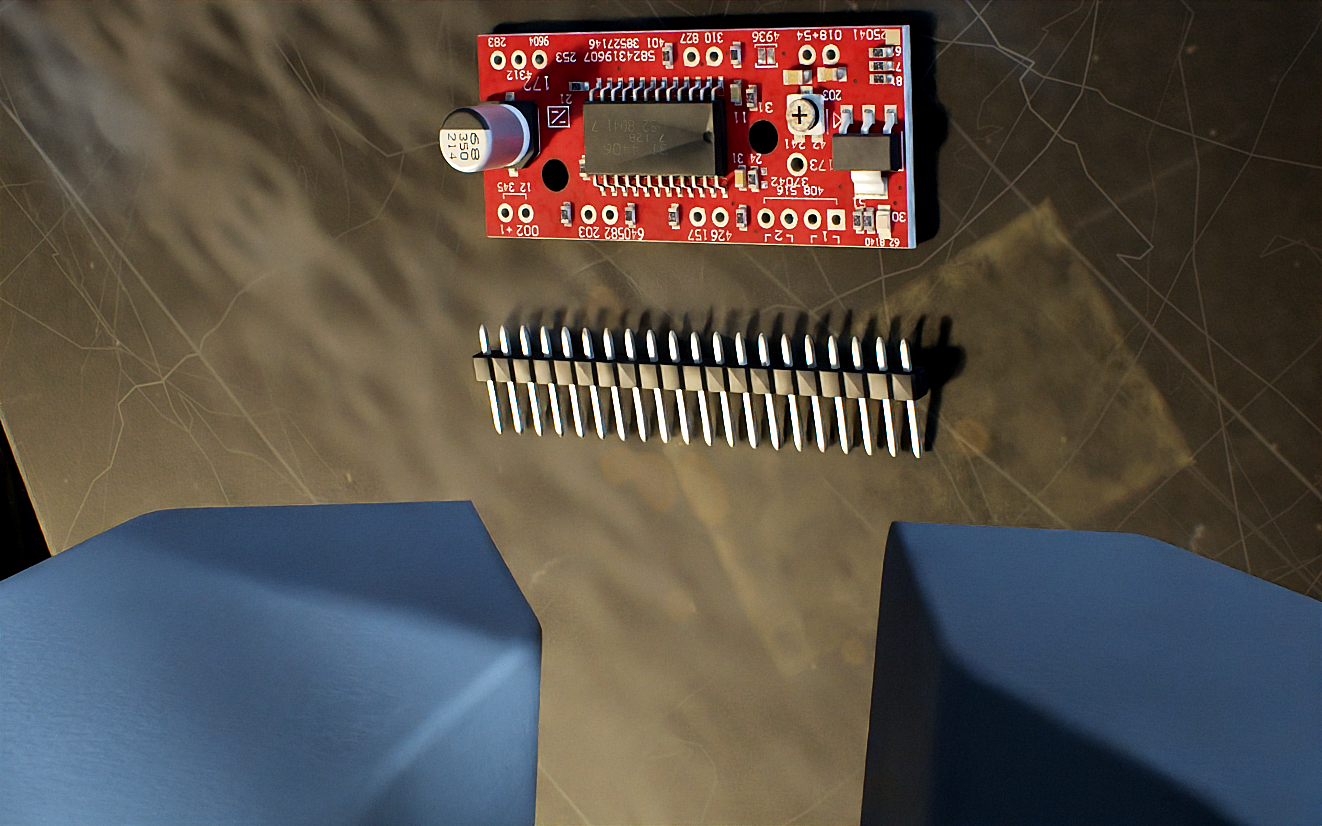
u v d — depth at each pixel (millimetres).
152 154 311
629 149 271
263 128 301
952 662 102
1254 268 241
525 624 103
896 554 123
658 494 280
